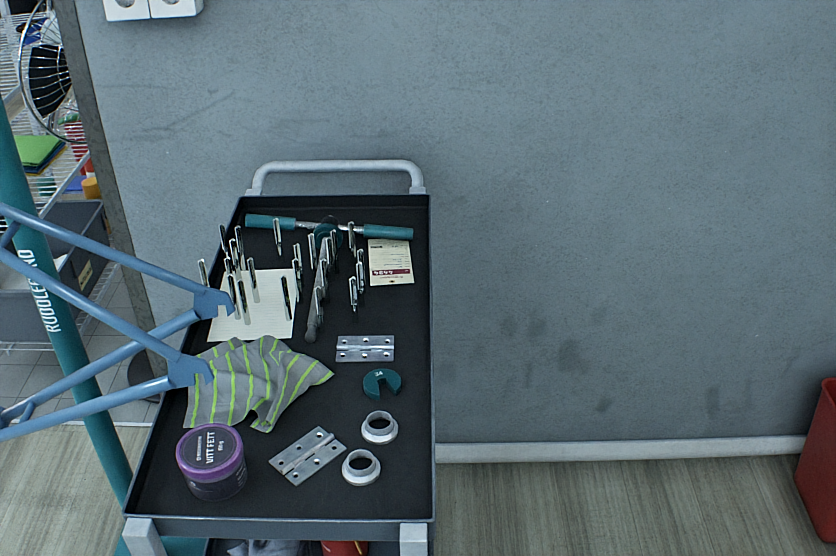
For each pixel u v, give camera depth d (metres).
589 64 1.343
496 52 1.330
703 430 1.952
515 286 1.655
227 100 1.382
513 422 1.923
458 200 1.521
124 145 1.435
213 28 1.296
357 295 1.174
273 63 1.339
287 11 1.280
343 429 0.950
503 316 1.707
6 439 1.002
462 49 1.327
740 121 1.409
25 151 2.064
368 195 1.371
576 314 1.705
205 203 1.520
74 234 0.885
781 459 1.991
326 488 0.874
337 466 0.901
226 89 1.368
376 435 0.928
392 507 0.853
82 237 0.890
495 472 1.976
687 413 1.910
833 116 1.396
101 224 2.293
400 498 0.863
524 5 1.277
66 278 2.052
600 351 1.774
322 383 1.017
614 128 1.422
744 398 1.880
